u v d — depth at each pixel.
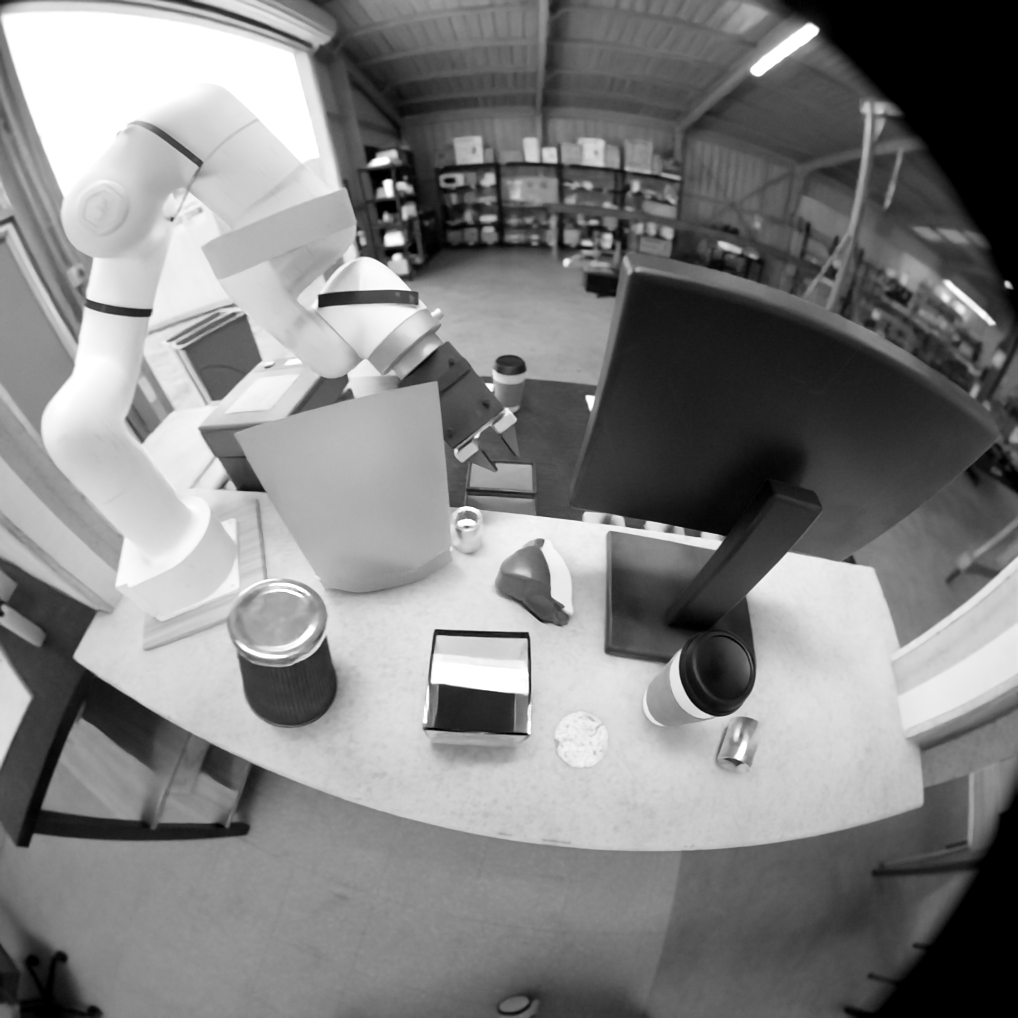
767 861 0.586
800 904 0.415
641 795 0.230
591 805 0.237
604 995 0.503
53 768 0.423
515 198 5.314
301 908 0.857
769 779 0.194
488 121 4.214
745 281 0.097
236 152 0.149
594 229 5.489
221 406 0.581
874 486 0.119
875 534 0.145
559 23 1.347
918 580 0.828
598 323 2.987
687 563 0.334
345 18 1.540
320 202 0.198
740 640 0.192
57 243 1.061
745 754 0.196
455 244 6.124
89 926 0.737
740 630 0.275
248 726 0.330
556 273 4.312
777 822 0.167
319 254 0.232
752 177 2.887
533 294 3.688
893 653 0.189
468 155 4.500
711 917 0.553
